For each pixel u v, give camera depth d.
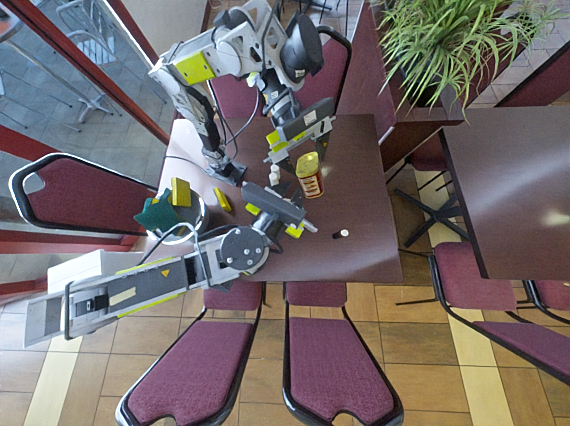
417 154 1.072
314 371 0.504
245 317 1.266
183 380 0.504
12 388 1.205
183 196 0.566
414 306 1.239
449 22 0.536
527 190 0.682
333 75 0.875
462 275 0.854
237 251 0.192
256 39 0.211
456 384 1.105
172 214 0.529
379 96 0.842
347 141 0.782
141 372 1.198
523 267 0.605
